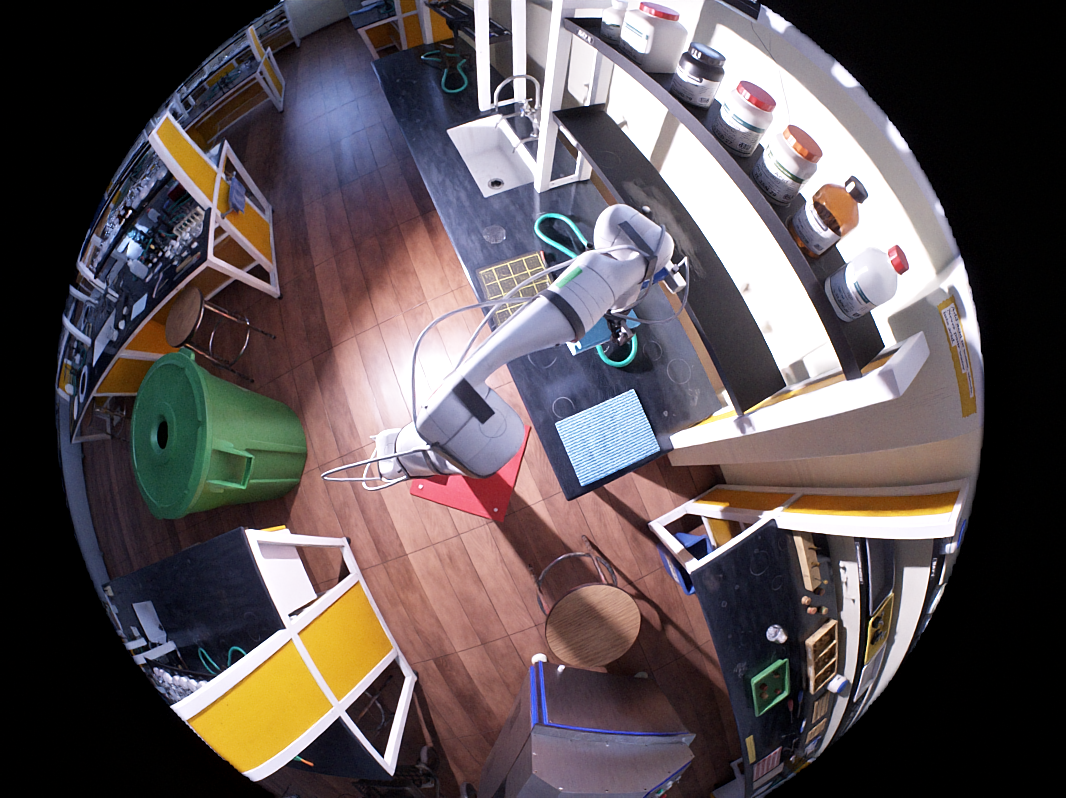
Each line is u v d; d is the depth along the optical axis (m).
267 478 1.509
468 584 1.751
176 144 0.847
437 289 2.016
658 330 1.117
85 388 1.112
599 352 1.087
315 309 2.012
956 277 0.175
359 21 1.643
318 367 1.950
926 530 0.372
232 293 2.055
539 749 0.890
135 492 1.806
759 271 0.983
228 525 1.790
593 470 1.045
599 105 0.857
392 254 2.062
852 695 0.514
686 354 1.104
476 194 1.211
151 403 1.051
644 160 0.845
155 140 0.605
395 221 2.105
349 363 1.950
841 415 0.611
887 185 0.369
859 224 0.529
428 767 1.309
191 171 1.064
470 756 1.537
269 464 1.499
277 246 2.106
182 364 1.074
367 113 2.330
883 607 0.607
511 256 1.163
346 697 1.022
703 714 1.558
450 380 0.394
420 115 1.305
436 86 1.349
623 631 1.099
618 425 1.065
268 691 0.696
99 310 1.134
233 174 1.452
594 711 1.153
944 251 0.259
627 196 0.821
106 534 1.707
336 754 0.849
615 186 0.826
